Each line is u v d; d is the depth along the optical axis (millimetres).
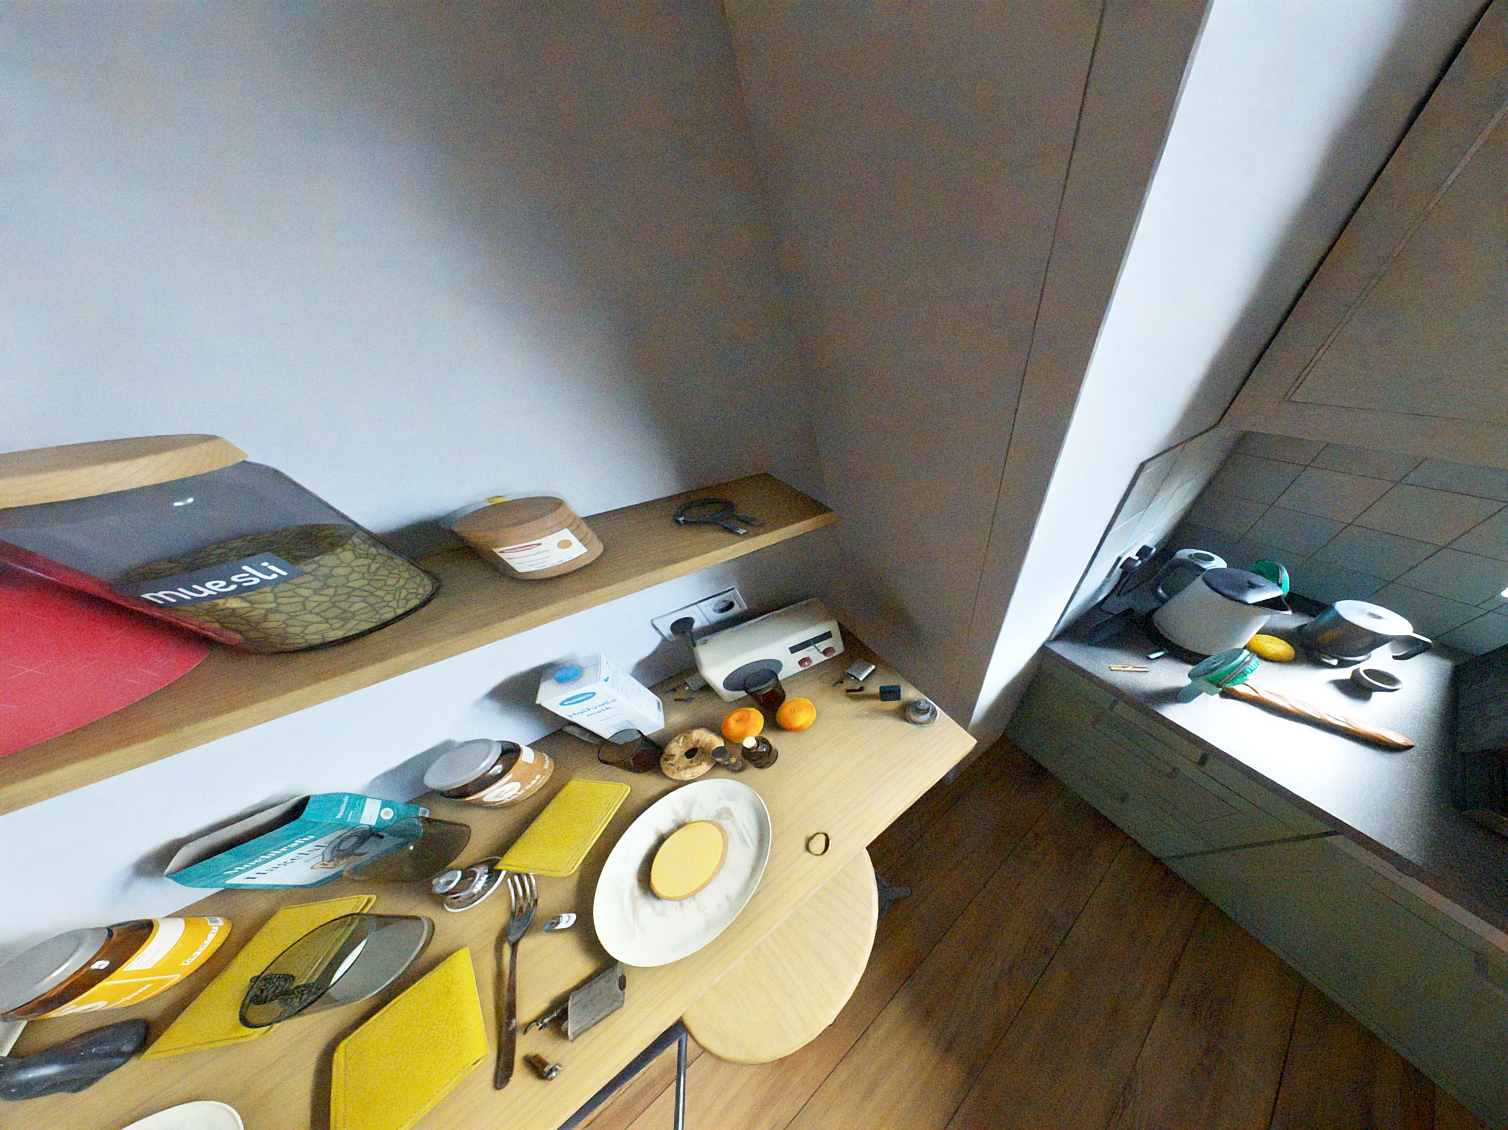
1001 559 448
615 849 482
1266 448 823
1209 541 1008
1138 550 778
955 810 1185
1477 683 652
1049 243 244
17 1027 368
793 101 324
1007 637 574
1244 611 651
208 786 406
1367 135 334
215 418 287
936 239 297
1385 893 572
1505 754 543
